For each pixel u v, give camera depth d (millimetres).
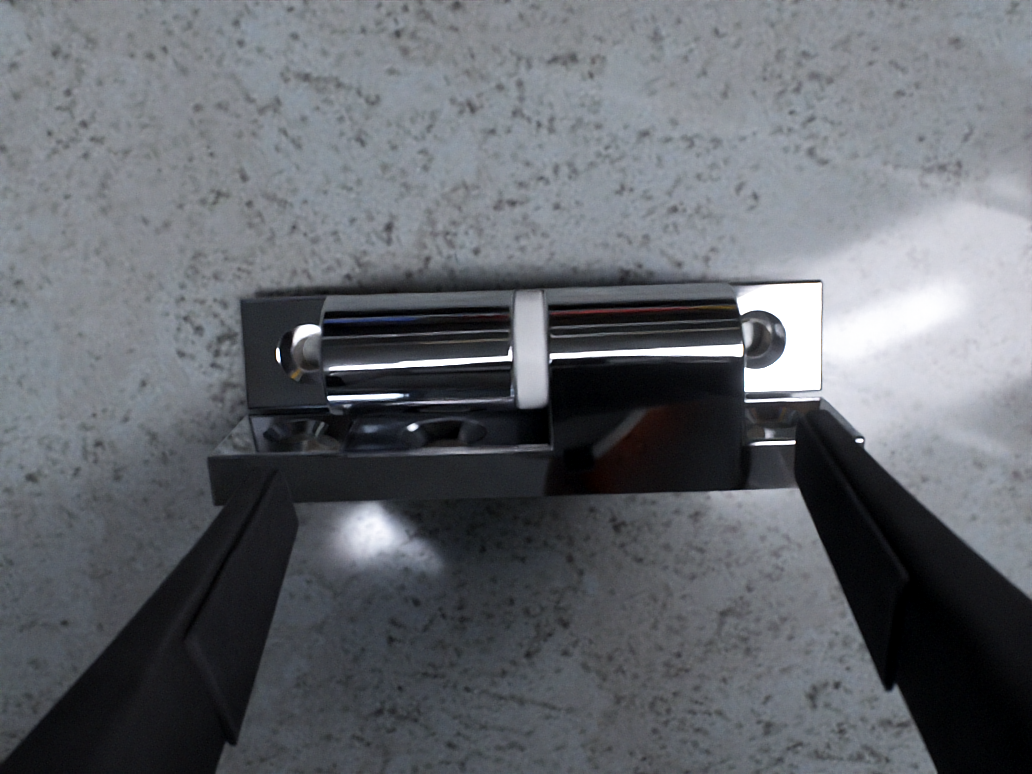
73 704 79
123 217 164
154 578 172
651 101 160
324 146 162
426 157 161
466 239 163
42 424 169
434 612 172
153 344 167
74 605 173
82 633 174
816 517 110
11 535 172
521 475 139
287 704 175
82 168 163
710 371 133
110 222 164
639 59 159
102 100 161
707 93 159
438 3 158
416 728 175
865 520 92
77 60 161
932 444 166
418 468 139
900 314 163
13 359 167
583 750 175
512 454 138
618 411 135
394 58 159
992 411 165
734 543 169
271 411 168
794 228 162
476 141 161
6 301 166
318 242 164
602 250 163
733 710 173
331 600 172
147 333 166
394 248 164
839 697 173
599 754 175
